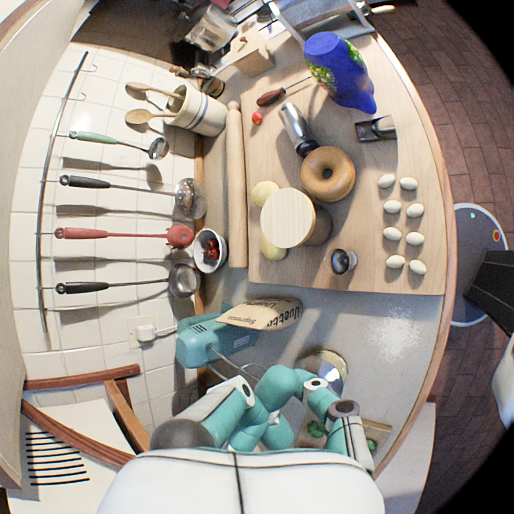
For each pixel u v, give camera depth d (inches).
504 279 5.97
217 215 22.15
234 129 17.93
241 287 19.59
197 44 17.89
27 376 11.40
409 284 8.36
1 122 5.82
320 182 11.40
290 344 15.36
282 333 16.01
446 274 6.89
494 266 8.93
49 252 13.93
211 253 20.40
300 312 14.37
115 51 15.61
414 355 7.91
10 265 11.59
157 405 19.57
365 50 7.69
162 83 20.21
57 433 6.83
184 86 17.60
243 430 2.86
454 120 16.43
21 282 12.20
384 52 6.97
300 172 12.64
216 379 22.33
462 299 16.09
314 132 12.66
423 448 9.97
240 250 17.86
